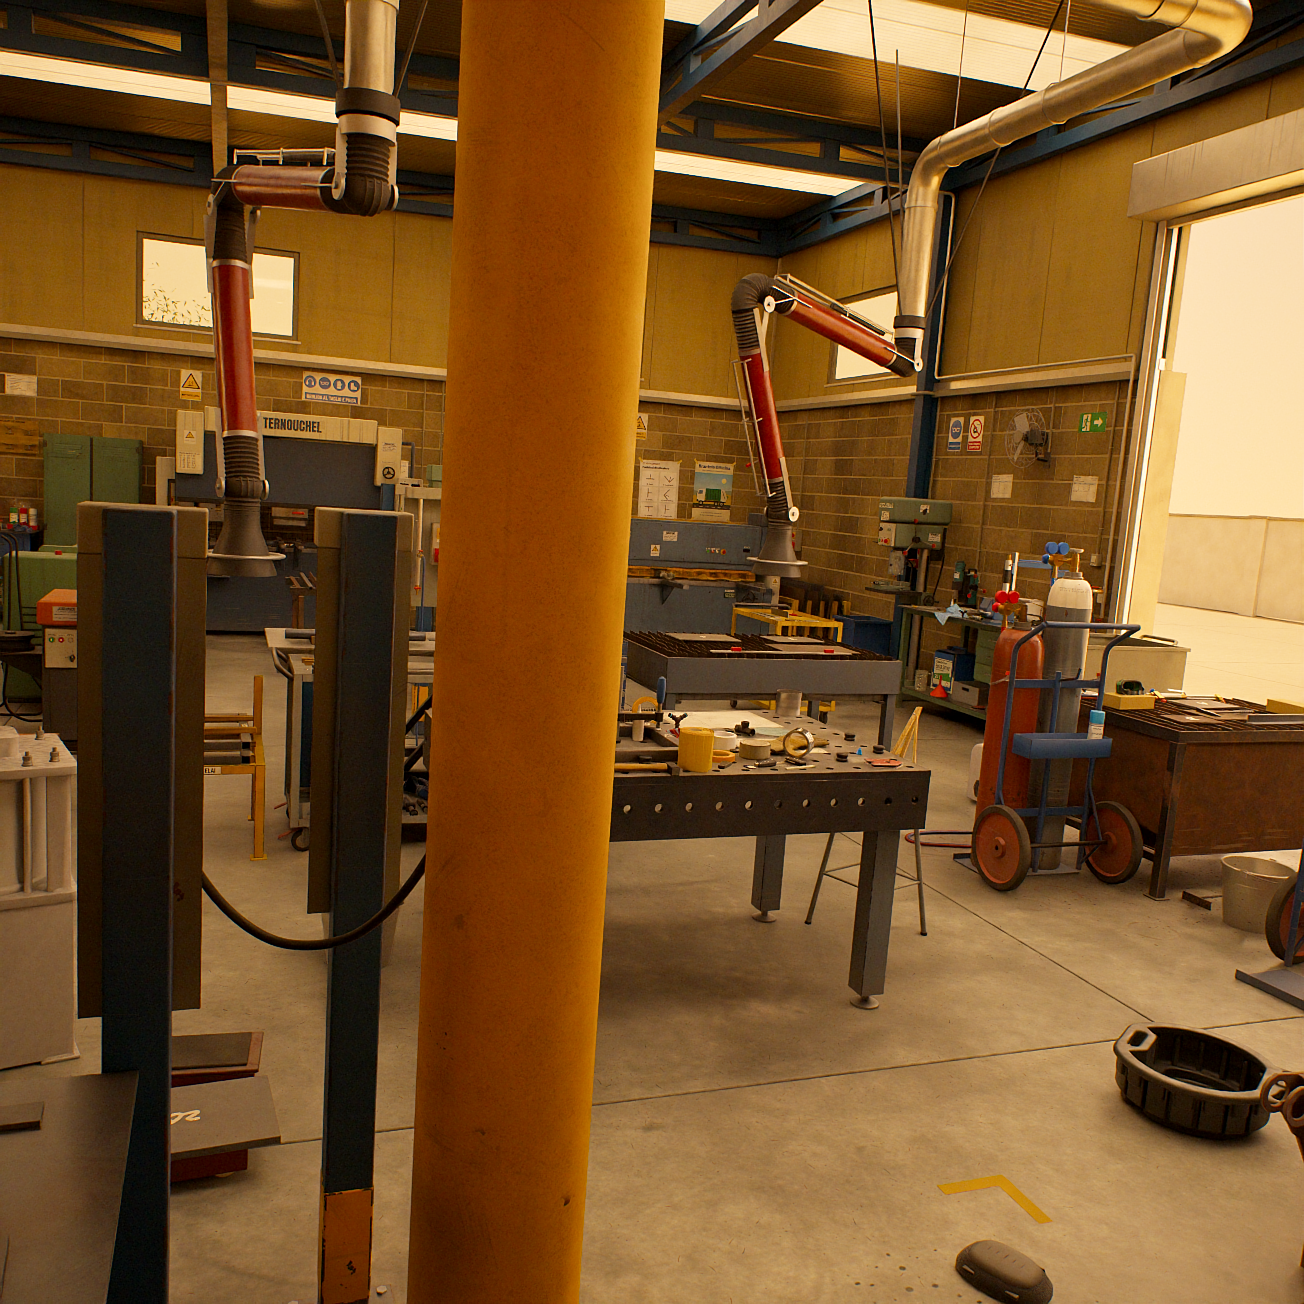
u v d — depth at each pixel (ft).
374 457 37.855
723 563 38.640
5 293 36.710
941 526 33.745
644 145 5.049
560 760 5.235
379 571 6.657
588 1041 5.676
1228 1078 11.582
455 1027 5.417
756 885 15.367
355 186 12.988
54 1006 10.502
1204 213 25.184
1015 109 21.598
